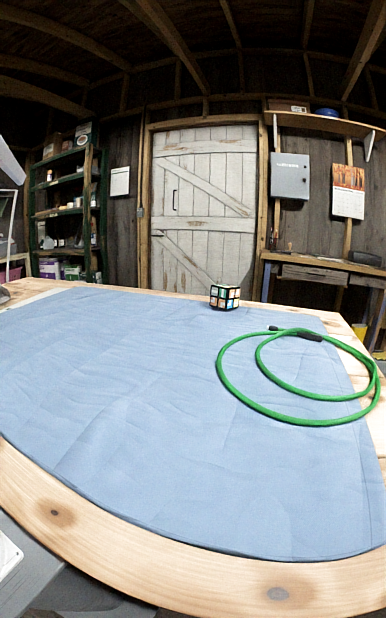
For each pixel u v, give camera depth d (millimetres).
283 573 67
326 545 77
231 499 131
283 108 1185
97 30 881
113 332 404
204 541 98
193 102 1586
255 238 1851
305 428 194
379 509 88
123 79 1628
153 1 449
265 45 1161
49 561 115
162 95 1659
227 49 1238
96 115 1897
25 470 131
